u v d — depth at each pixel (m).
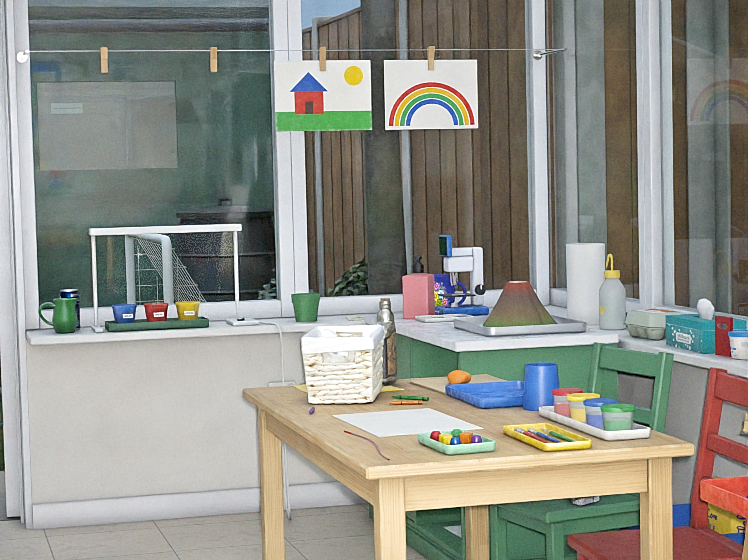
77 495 4.998
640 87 4.670
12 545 4.744
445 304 5.154
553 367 3.324
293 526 4.910
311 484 5.183
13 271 4.983
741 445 3.192
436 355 4.573
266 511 3.743
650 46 4.605
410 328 4.518
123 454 5.028
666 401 3.654
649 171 4.635
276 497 3.747
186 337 4.859
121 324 4.839
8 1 4.860
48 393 4.957
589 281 4.699
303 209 5.175
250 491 5.128
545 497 2.858
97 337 4.787
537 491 2.854
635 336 4.346
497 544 3.779
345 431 3.102
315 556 4.518
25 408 4.941
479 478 2.824
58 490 4.982
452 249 4.877
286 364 5.148
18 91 4.922
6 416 5.085
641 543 2.945
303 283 5.189
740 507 2.697
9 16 4.863
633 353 3.762
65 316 4.813
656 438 2.951
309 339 3.464
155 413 5.047
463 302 5.336
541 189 5.383
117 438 5.020
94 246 4.874
